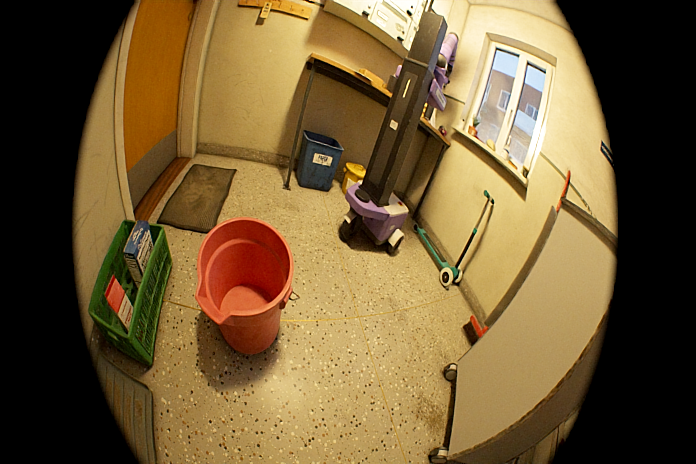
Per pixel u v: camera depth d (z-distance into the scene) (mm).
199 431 217
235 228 520
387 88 1148
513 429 158
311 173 1354
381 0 789
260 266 622
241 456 243
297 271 827
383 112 1534
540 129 633
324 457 340
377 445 405
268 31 888
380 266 1106
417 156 1903
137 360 179
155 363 237
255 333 424
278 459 289
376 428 452
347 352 644
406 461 365
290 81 1168
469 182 1312
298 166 1436
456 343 859
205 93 923
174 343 334
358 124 1535
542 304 271
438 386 629
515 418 172
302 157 1315
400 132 874
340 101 1380
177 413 201
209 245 422
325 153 1305
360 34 1098
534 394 151
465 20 1054
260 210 1005
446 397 589
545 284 284
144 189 542
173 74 555
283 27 911
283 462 288
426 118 1326
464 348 846
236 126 1185
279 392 443
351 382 560
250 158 1360
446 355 776
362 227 1222
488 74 1071
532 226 732
